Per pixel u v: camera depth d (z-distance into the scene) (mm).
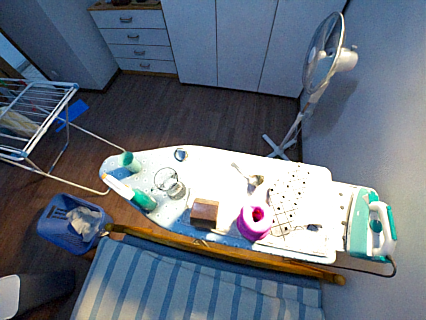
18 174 1656
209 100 2044
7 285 810
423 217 467
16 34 1530
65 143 1823
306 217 574
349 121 952
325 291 857
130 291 762
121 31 1759
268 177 657
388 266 546
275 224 568
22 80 993
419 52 549
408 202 526
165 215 605
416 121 541
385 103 696
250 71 1765
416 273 448
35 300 869
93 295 749
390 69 684
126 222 1422
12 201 1517
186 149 728
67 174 1644
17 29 1473
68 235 1306
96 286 767
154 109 2006
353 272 702
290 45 1433
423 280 424
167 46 1840
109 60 2136
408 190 534
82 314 714
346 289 715
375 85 771
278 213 578
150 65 2122
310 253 530
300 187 632
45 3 1266
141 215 1448
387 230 447
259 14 1271
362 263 665
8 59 2314
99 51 1949
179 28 1500
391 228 441
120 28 1729
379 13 776
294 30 1316
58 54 1698
